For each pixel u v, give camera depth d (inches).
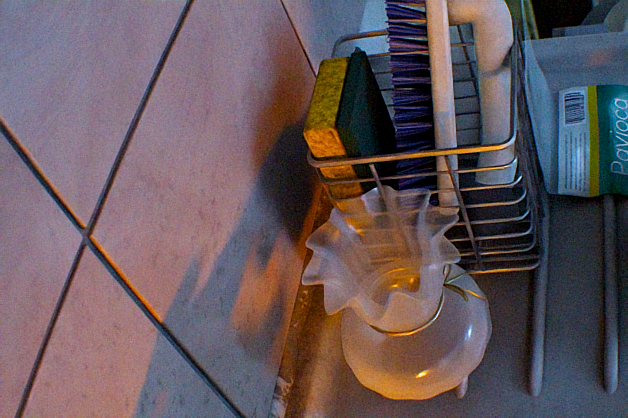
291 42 23.11
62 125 13.69
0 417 11.71
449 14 19.91
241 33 20.24
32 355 12.57
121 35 15.45
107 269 14.72
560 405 19.07
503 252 21.02
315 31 24.89
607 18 41.51
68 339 13.48
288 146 22.48
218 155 18.82
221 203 18.82
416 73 20.33
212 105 18.69
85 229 14.33
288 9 23.08
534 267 21.25
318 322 22.26
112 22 15.18
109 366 14.49
